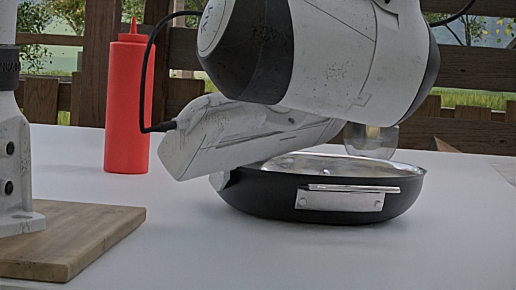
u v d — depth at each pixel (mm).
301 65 820
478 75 2630
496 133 2635
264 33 801
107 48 2163
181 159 980
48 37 2763
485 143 2639
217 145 993
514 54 2618
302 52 816
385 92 848
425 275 867
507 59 2620
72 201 1137
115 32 2172
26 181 897
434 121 2649
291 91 834
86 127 2057
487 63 2626
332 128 1101
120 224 936
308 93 837
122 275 799
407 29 854
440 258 944
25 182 897
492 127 2635
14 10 894
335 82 833
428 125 2651
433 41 869
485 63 2627
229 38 810
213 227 1035
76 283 762
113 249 895
